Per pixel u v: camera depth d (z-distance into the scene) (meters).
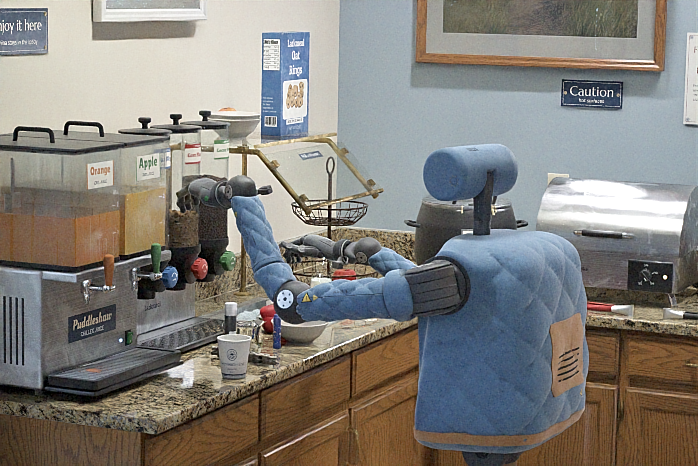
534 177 5.799
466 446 3.814
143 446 3.822
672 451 5.064
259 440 4.307
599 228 5.281
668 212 5.224
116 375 3.991
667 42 5.570
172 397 3.996
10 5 4.309
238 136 4.885
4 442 3.953
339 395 4.687
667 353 5.035
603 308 5.124
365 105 6.013
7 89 4.323
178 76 5.065
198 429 3.998
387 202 6.022
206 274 4.714
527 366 3.727
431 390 3.794
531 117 5.779
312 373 4.533
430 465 5.385
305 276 5.686
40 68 4.443
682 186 5.318
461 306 3.749
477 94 5.846
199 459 4.013
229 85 5.345
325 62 5.942
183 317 4.794
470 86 5.852
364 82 6.005
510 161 3.942
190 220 4.541
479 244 3.791
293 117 5.091
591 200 5.333
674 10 5.549
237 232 5.460
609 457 5.142
